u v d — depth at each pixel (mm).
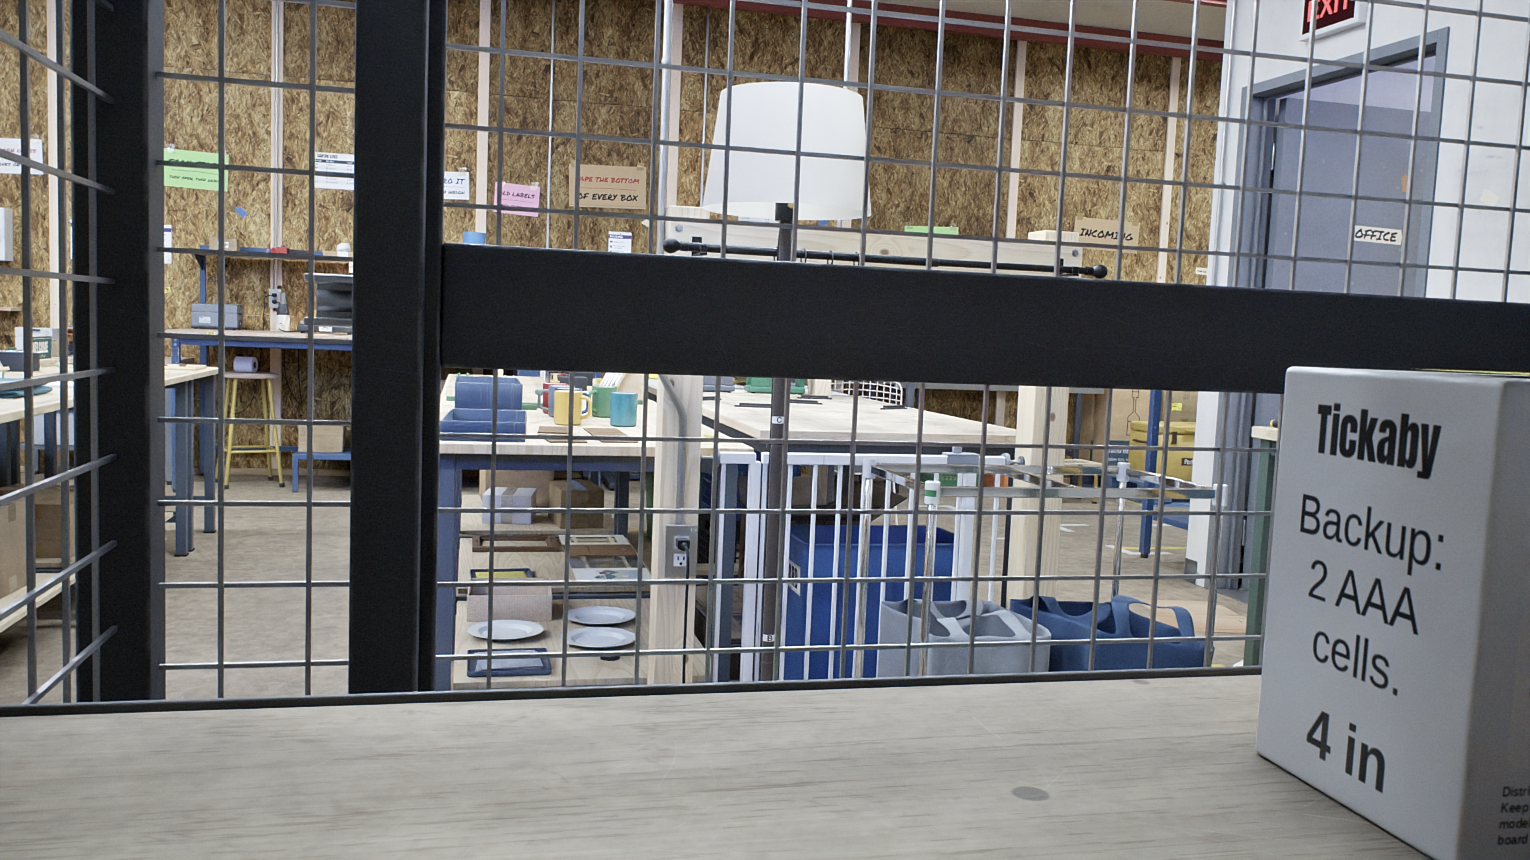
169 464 6860
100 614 690
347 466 7571
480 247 764
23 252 550
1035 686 359
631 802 260
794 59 8001
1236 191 5009
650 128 7819
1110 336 876
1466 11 938
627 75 7751
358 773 270
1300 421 292
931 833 250
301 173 711
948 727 318
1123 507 2641
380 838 237
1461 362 951
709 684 341
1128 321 878
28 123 547
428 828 242
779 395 2138
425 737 294
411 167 706
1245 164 902
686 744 297
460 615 3416
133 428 684
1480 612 236
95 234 647
